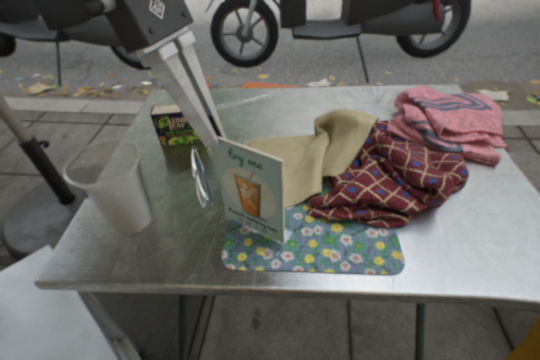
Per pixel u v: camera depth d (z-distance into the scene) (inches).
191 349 35.31
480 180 20.84
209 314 37.95
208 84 86.31
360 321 36.36
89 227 19.70
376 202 18.03
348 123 21.84
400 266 16.69
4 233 44.82
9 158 60.71
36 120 69.99
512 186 20.34
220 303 38.66
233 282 16.62
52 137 64.89
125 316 38.08
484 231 18.07
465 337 34.65
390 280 16.29
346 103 28.11
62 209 46.03
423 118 22.75
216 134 15.27
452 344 34.21
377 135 20.41
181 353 32.03
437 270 16.54
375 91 29.27
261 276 16.78
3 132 66.88
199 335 36.15
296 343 35.06
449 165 20.38
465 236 17.90
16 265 21.64
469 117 23.41
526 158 53.68
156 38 11.85
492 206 19.29
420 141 23.05
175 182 22.13
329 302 38.04
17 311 19.40
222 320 37.23
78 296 19.81
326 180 21.14
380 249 17.46
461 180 19.75
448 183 17.54
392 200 17.96
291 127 26.04
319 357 33.97
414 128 23.33
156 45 12.37
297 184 20.86
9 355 17.78
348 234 18.25
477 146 22.81
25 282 20.70
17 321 18.98
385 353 33.90
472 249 17.30
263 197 15.98
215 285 16.58
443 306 37.06
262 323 36.74
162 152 24.55
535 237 17.68
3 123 69.28
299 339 35.33
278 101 28.95
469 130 22.62
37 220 45.35
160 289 16.82
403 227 18.53
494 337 34.63
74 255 18.32
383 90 29.31
